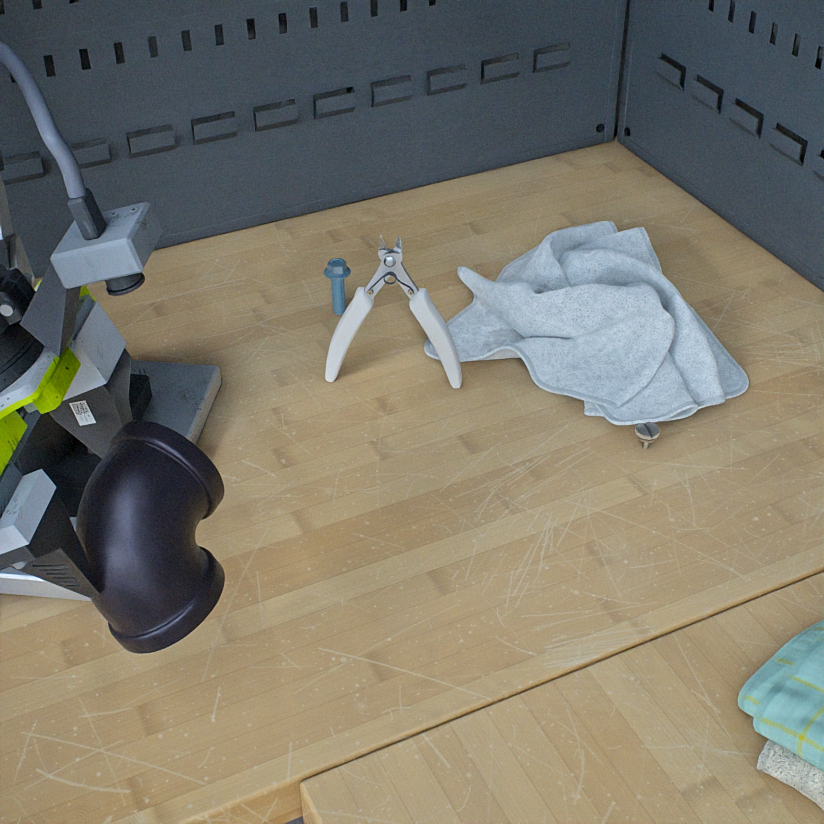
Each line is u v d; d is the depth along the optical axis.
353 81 1.011
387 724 0.641
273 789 0.613
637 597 0.709
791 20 0.905
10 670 0.673
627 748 0.628
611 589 0.714
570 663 0.672
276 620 0.699
